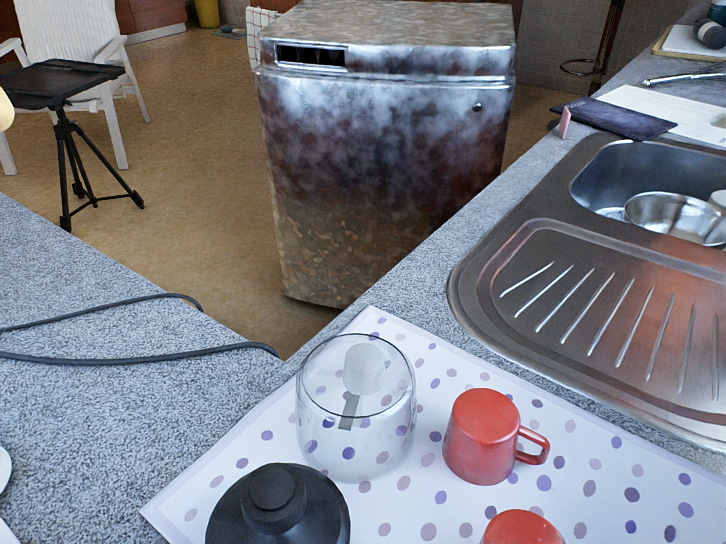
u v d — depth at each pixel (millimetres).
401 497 503
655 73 1520
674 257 809
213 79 4238
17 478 529
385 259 1775
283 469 440
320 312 2004
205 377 630
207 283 2152
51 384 624
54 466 539
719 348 666
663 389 615
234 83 4157
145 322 707
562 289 760
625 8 3458
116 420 582
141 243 2387
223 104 3789
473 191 1589
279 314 1998
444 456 532
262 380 625
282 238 1850
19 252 840
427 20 1597
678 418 575
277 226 1832
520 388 604
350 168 1595
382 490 510
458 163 1534
